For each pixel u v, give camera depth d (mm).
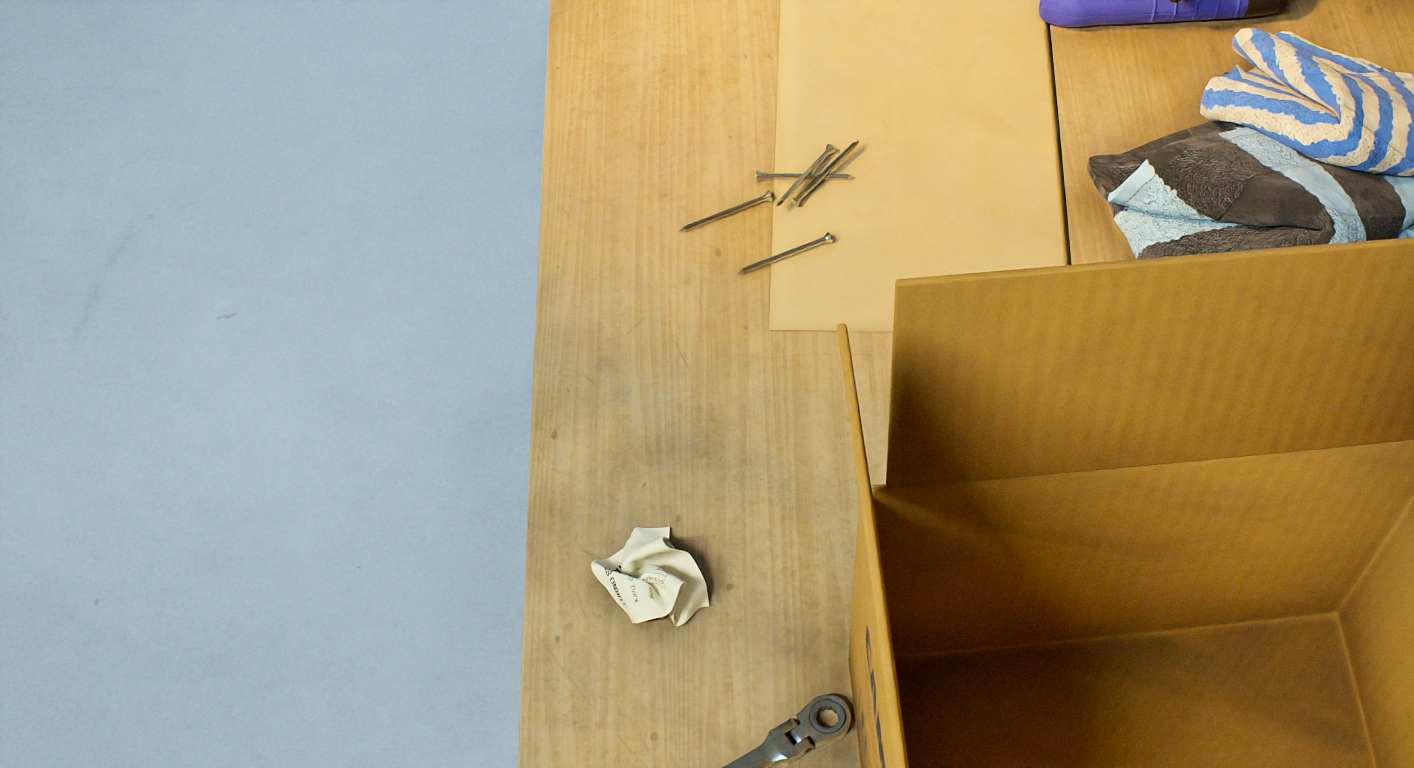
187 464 1826
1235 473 593
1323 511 625
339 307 1925
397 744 1637
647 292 835
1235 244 790
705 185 868
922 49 908
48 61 2175
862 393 795
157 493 1808
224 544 1769
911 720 702
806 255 839
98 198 2040
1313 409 564
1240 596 689
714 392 801
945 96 889
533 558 760
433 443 1819
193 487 1809
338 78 2116
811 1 932
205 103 2111
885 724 561
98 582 1754
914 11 923
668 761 705
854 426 473
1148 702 698
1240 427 569
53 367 1908
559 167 881
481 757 1625
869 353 807
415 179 2018
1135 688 702
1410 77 832
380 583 1733
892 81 897
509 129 2050
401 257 1957
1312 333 531
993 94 888
